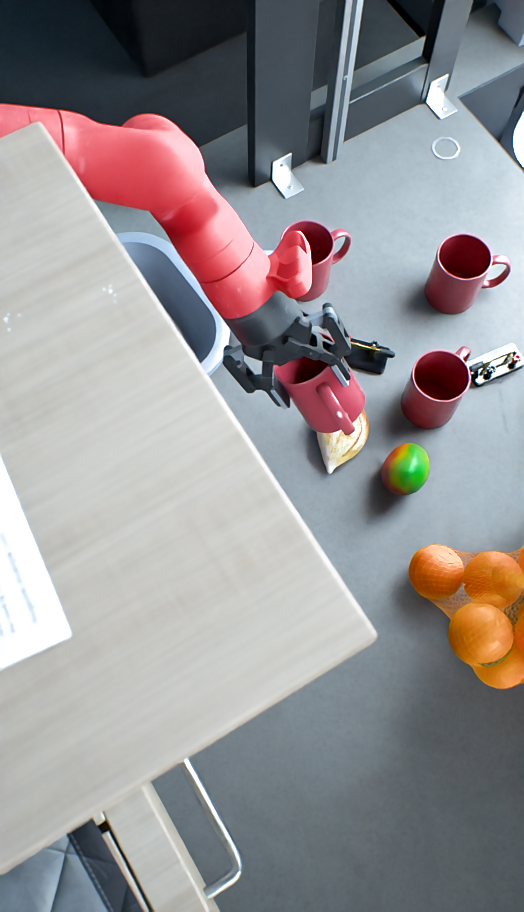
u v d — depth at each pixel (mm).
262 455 1235
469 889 1039
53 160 545
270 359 930
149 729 426
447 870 1047
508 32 1492
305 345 919
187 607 446
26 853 408
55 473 473
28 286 514
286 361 944
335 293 1324
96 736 425
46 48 1501
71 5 1534
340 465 1228
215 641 440
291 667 435
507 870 1046
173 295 1263
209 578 451
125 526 462
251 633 441
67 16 1525
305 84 1239
